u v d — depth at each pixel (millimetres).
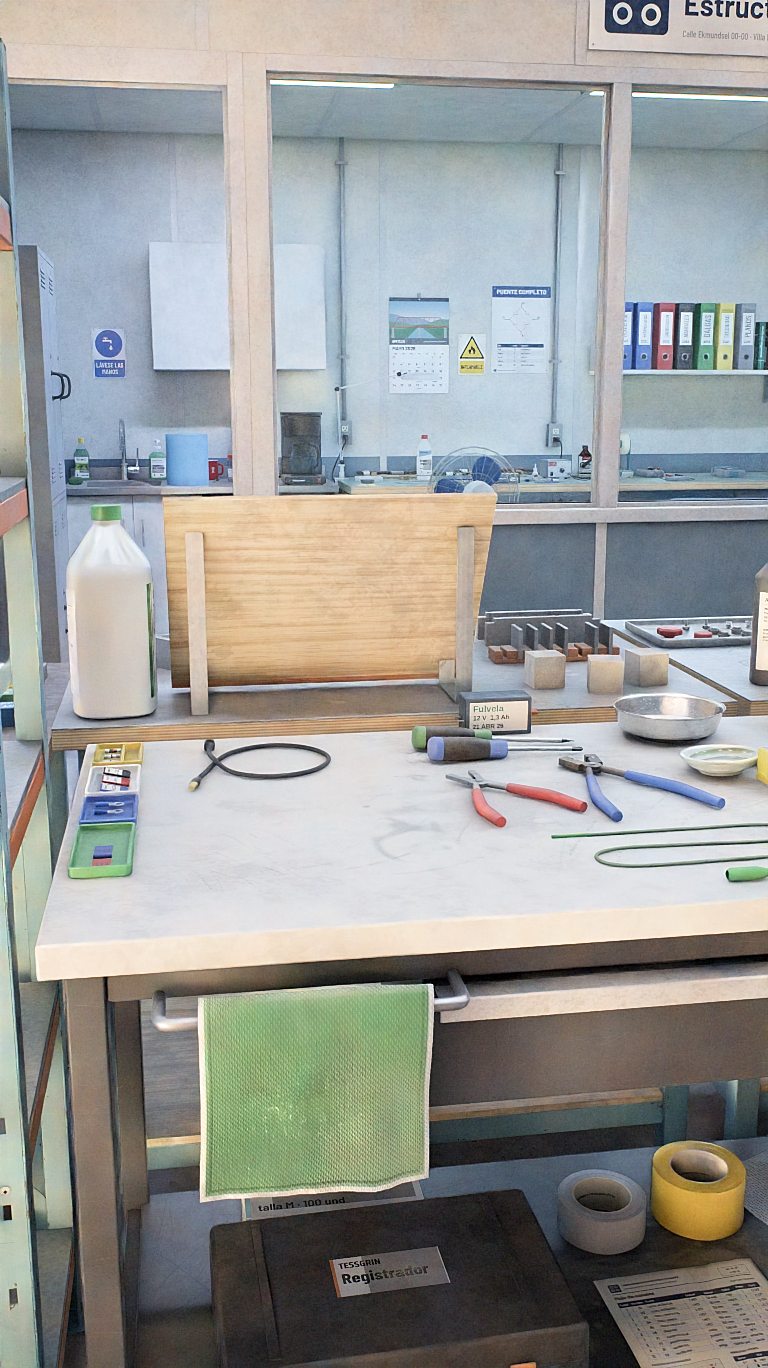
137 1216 1777
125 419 6264
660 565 3776
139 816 1408
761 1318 1567
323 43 3334
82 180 6009
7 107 1508
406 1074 1087
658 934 1165
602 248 3585
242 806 1441
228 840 1331
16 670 1666
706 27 3471
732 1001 1218
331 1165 1089
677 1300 1599
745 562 3815
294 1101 1067
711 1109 2398
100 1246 1165
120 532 1792
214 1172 1070
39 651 1635
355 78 3391
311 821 1390
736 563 3812
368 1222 1578
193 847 1311
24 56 3227
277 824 1381
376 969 1154
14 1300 1691
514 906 1157
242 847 1310
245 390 3482
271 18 3302
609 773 1549
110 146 5997
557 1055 1201
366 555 1836
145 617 1780
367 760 1622
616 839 1331
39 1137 1895
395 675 2001
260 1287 1461
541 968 1179
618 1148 2274
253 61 3317
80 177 6005
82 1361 1775
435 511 1801
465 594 1839
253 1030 1060
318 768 1570
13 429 1603
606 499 3708
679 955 1199
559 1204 1726
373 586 1876
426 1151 1109
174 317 5903
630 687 1979
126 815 1402
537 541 3702
